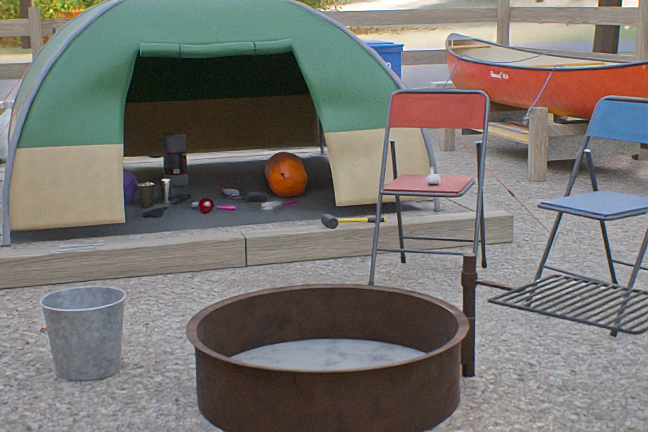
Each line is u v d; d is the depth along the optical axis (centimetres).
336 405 274.0
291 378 273.5
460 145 838.7
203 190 586.8
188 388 322.5
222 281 445.3
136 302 416.6
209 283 442.5
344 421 275.1
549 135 662.9
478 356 345.8
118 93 486.9
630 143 691.3
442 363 288.6
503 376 327.1
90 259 447.8
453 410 298.9
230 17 517.9
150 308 408.0
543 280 315.0
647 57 728.3
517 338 363.2
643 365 334.2
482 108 426.7
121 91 487.8
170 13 513.2
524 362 339.2
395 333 346.2
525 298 296.6
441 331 328.3
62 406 310.2
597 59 759.0
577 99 647.9
